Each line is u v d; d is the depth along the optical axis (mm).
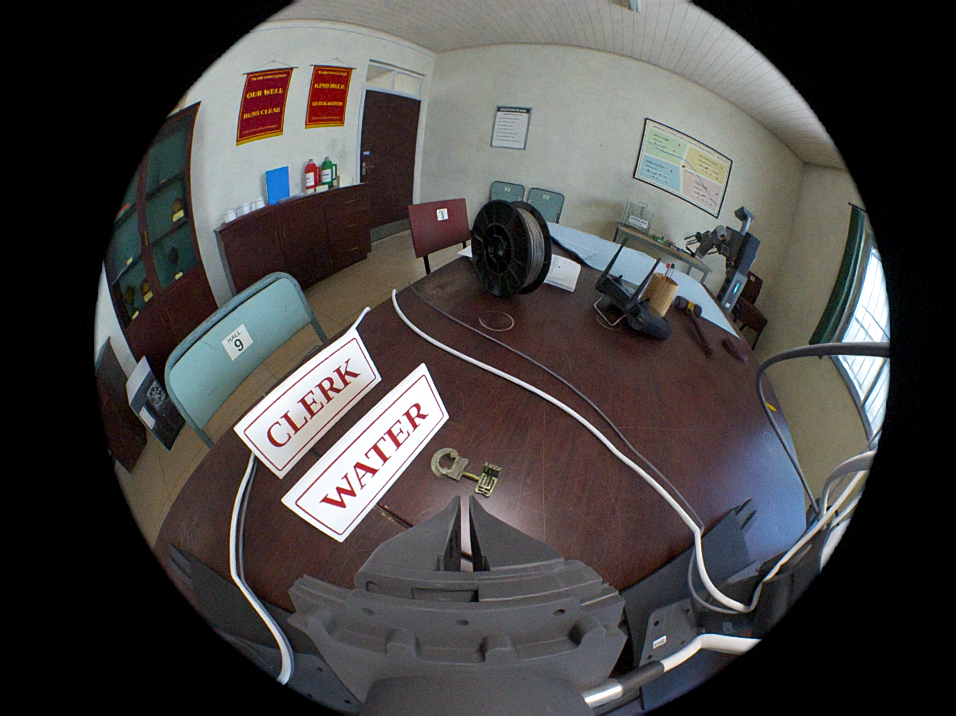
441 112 2296
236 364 339
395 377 320
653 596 100
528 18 760
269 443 171
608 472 248
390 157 2355
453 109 2229
